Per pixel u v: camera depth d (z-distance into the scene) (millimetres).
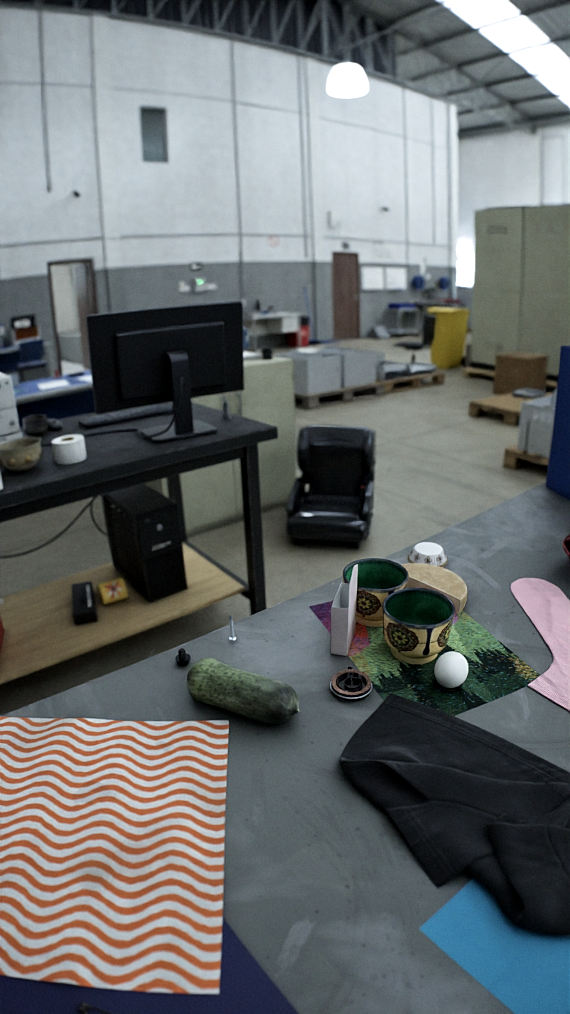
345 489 3109
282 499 3415
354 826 486
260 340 11544
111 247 9038
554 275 6266
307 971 355
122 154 8594
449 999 323
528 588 859
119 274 9291
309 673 708
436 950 362
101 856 453
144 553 2020
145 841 470
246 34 9119
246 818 501
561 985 317
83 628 1953
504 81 12537
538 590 851
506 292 6912
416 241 13347
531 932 363
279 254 11145
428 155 12711
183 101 8842
